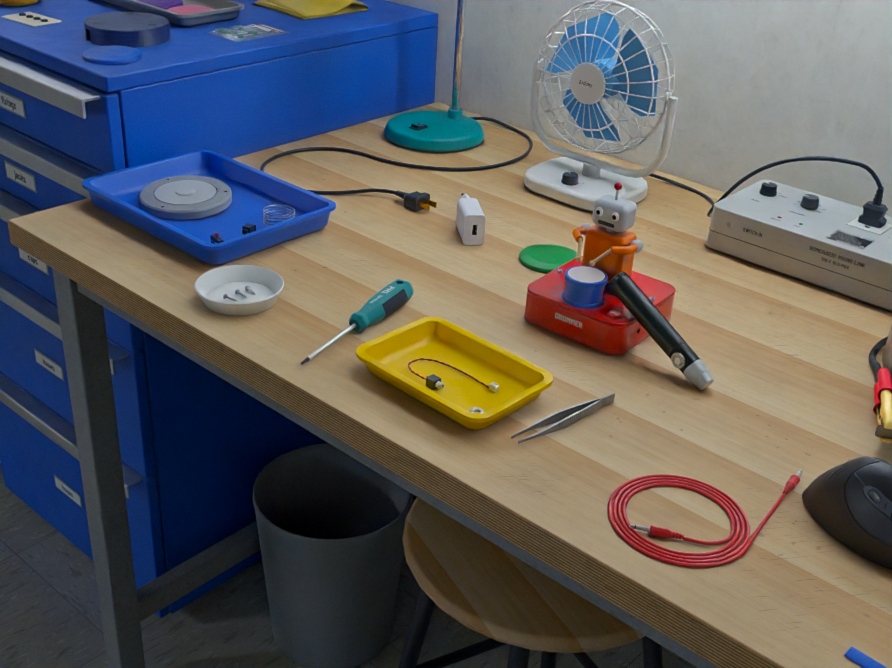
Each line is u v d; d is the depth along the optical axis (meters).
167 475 1.586
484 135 1.592
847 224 1.208
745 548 0.780
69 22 1.489
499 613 1.077
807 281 1.190
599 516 0.808
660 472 0.862
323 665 1.643
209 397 1.593
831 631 0.714
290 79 1.487
